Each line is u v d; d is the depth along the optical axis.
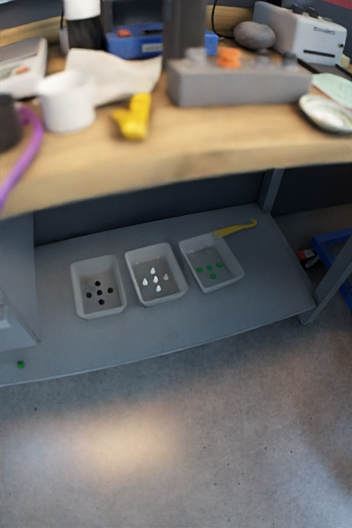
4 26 0.575
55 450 0.906
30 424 0.952
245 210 1.332
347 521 0.718
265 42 0.585
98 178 0.349
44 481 0.832
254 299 1.085
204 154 0.364
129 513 0.791
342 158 0.429
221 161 0.380
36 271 1.127
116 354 0.960
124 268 1.146
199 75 0.383
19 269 0.699
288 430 0.966
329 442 0.925
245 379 1.085
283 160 0.405
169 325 1.023
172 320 1.034
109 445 0.934
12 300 0.593
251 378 1.087
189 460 0.913
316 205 1.574
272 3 0.591
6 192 0.310
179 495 0.837
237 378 1.088
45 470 0.858
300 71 0.420
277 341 1.172
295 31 0.536
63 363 0.932
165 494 0.838
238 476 0.875
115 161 0.343
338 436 0.936
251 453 0.923
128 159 0.345
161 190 1.217
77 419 0.981
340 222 1.557
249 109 0.429
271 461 0.901
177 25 0.421
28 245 0.843
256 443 0.944
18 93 0.421
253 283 1.123
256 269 1.158
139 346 0.978
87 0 0.439
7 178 0.310
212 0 0.672
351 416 0.977
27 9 0.562
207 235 1.245
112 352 0.963
